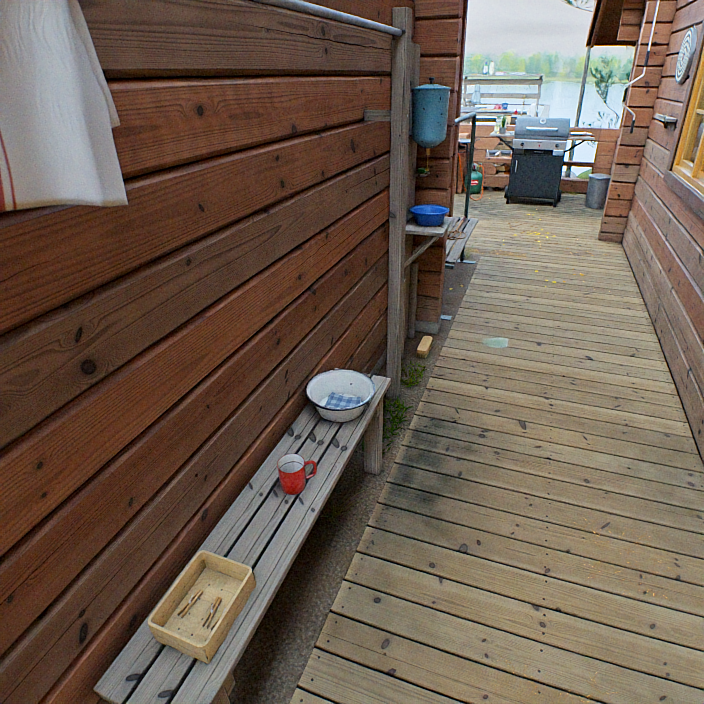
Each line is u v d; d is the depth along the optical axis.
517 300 3.512
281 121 1.297
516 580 1.565
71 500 0.844
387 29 1.523
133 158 0.844
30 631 0.795
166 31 0.861
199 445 1.183
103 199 0.542
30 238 0.688
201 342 1.125
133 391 0.940
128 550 0.994
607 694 1.250
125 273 0.888
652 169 3.802
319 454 1.517
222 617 0.984
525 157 5.776
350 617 1.476
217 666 0.961
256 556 1.193
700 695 1.230
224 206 1.122
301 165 1.448
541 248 4.547
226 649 0.991
